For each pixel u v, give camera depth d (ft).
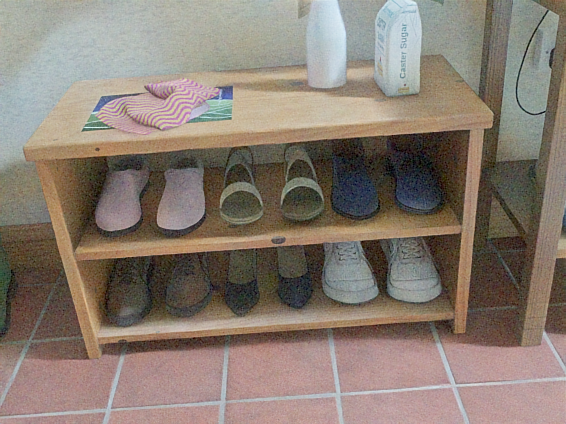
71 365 4.169
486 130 4.517
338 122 3.433
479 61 4.482
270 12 4.283
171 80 4.257
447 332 4.201
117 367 4.130
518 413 3.583
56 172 3.623
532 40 4.420
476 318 4.302
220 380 3.963
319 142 4.749
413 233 3.815
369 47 4.414
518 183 4.433
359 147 4.419
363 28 4.350
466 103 3.546
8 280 4.805
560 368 3.857
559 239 3.806
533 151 4.830
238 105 3.761
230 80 4.174
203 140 3.438
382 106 3.592
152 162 4.792
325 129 3.425
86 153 3.457
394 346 4.123
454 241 3.979
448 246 4.138
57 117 3.791
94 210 4.263
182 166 4.515
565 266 4.741
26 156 3.456
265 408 3.741
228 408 3.760
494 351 4.019
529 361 3.924
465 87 3.767
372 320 4.127
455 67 4.499
